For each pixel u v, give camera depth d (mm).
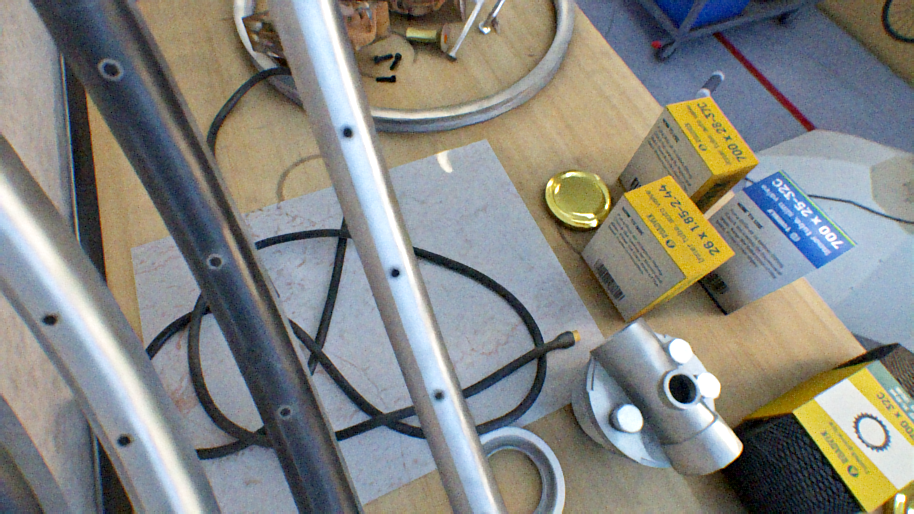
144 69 133
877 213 1451
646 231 315
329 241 405
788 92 2003
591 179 446
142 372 169
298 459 178
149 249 390
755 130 1882
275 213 415
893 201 1471
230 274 162
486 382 349
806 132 1896
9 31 437
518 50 540
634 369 268
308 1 137
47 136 435
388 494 318
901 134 1928
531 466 332
